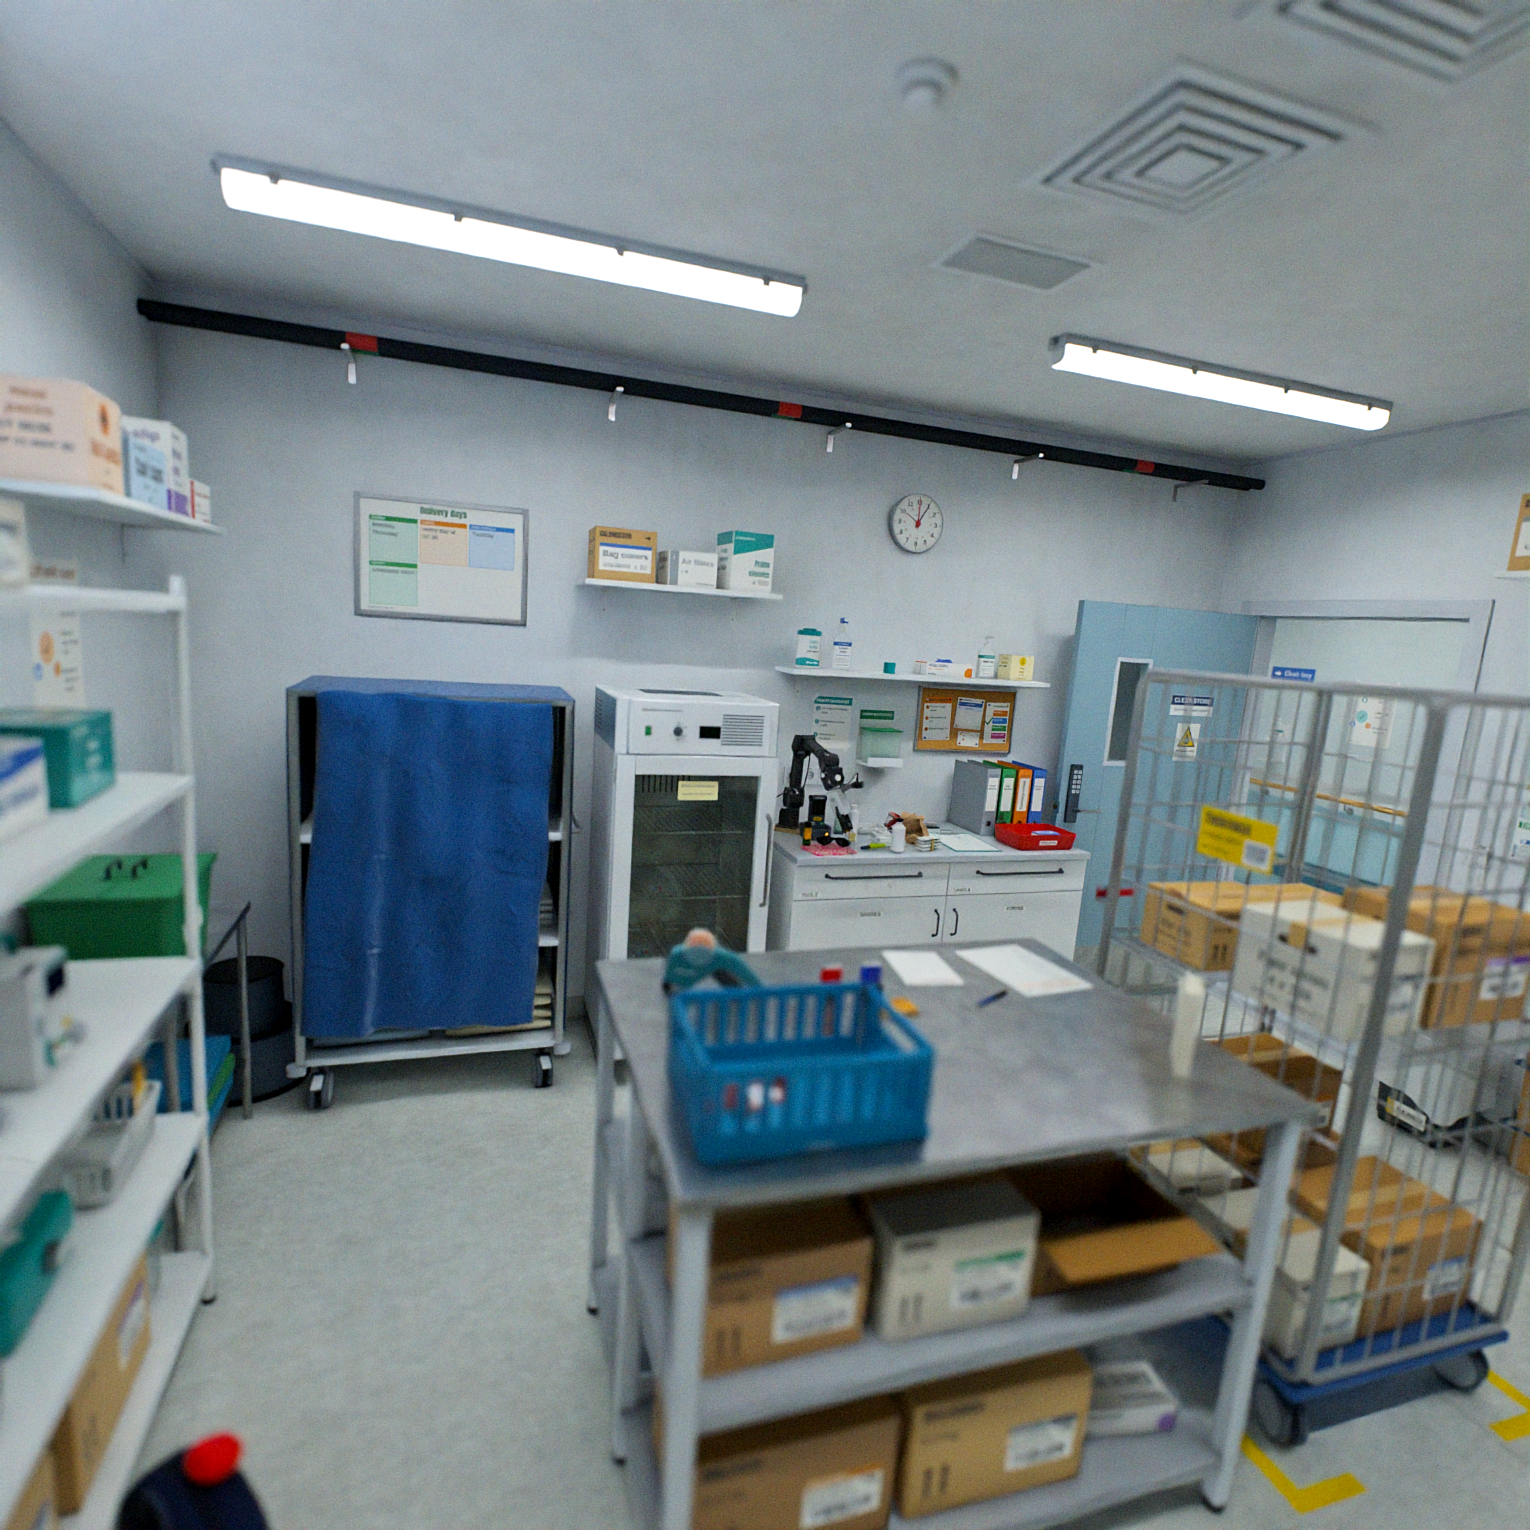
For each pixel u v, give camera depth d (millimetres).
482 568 3469
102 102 1893
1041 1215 1931
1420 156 1742
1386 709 5765
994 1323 1629
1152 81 1565
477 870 3065
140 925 2149
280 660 3311
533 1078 3359
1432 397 3247
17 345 2099
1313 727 2688
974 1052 1811
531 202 2216
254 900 3436
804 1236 1518
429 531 3384
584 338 3279
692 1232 1318
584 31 1551
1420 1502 1916
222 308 3053
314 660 3347
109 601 1520
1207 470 4480
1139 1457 1821
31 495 1962
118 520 2571
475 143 1953
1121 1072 1770
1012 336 2929
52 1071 1550
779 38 1532
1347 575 3983
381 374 3242
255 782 3361
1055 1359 1744
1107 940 2546
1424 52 1430
